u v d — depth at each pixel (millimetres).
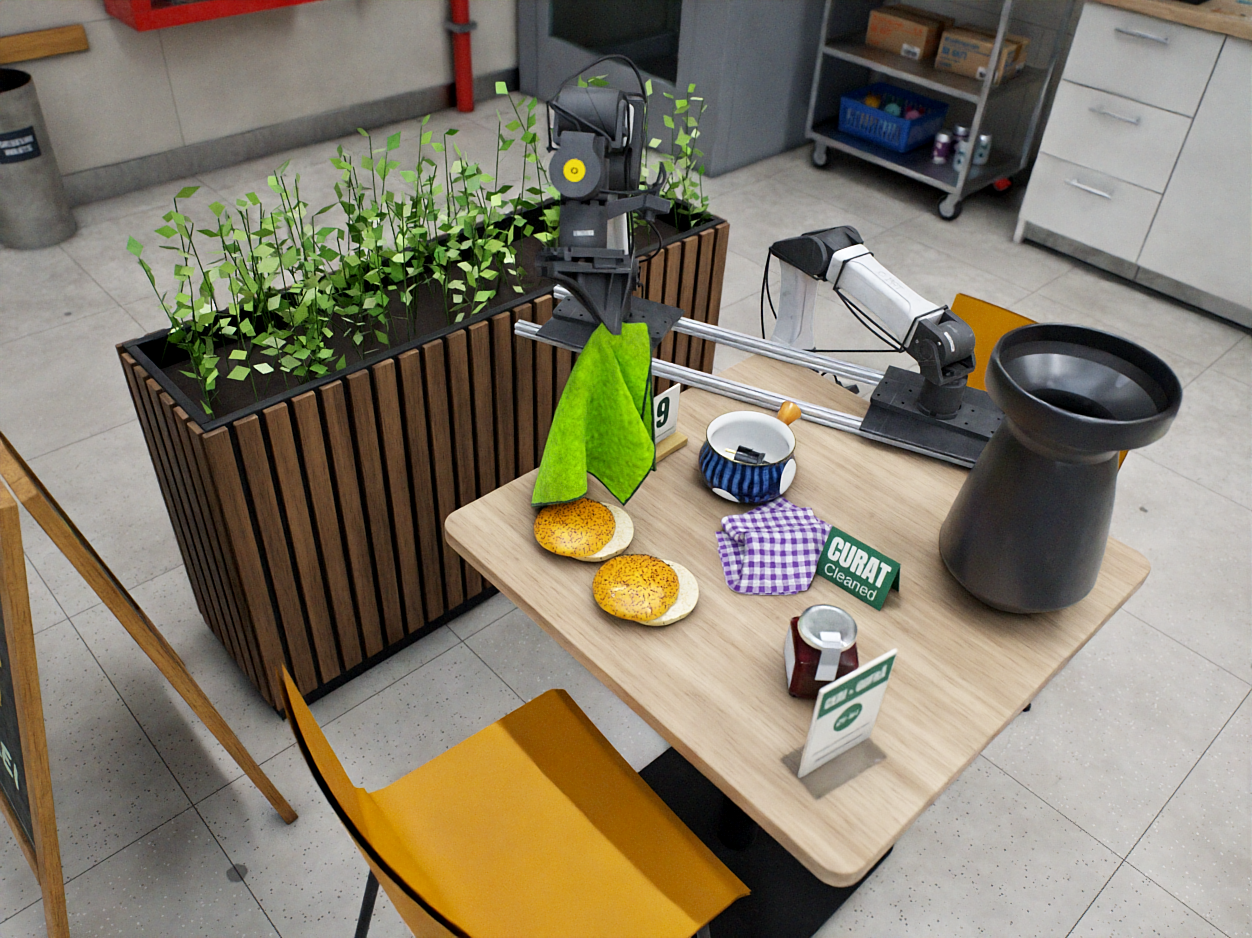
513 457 2086
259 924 1697
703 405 1634
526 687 2102
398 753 1966
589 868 1322
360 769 1935
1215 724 2103
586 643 1237
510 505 1427
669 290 2172
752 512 1422
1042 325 1211
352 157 4150
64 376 2883
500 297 2029
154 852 1788
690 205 2258
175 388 1643
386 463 1849
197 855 1787
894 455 1553
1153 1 3101
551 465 1315
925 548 1395
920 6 4241
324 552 1847
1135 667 2213
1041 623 1295
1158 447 2841
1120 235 3479
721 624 1271
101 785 1885
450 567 2120
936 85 3683
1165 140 3252
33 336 3034
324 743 1212
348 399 1726
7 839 1795
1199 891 1814
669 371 1676
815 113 4140
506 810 1381
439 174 4057
